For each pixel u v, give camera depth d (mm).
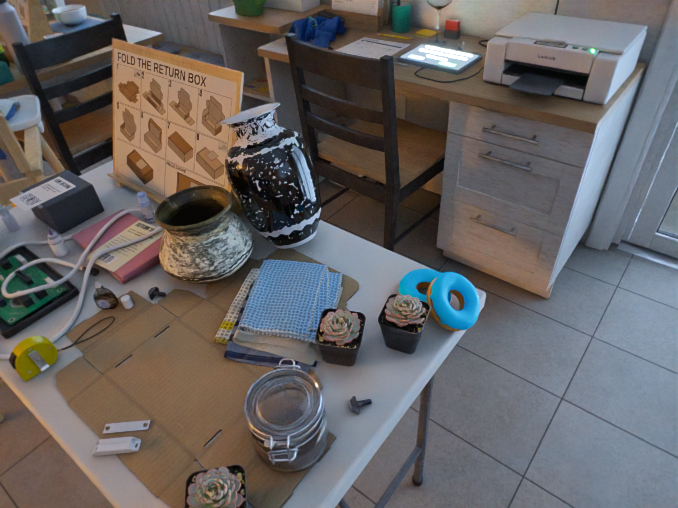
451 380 1579
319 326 733
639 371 1565
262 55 1922
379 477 1352
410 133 1948
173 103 1024
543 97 1415
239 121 821
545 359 1621
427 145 1854
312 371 744
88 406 719
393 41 1885
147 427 685
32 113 1575
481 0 1786
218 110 946
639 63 1572
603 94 1325
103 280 937
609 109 1335
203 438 669
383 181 1709
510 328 1730
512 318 1765
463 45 1803
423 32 1919
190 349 791
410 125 2002
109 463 652
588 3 1581
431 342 778
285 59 1855
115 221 1046
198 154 1012
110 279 938
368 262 934
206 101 961
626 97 1499
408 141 1896
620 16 1546
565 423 1443
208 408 705
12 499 1364
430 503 1291
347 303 854
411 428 1458
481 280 1924
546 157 1442
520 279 1760
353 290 874
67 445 676
